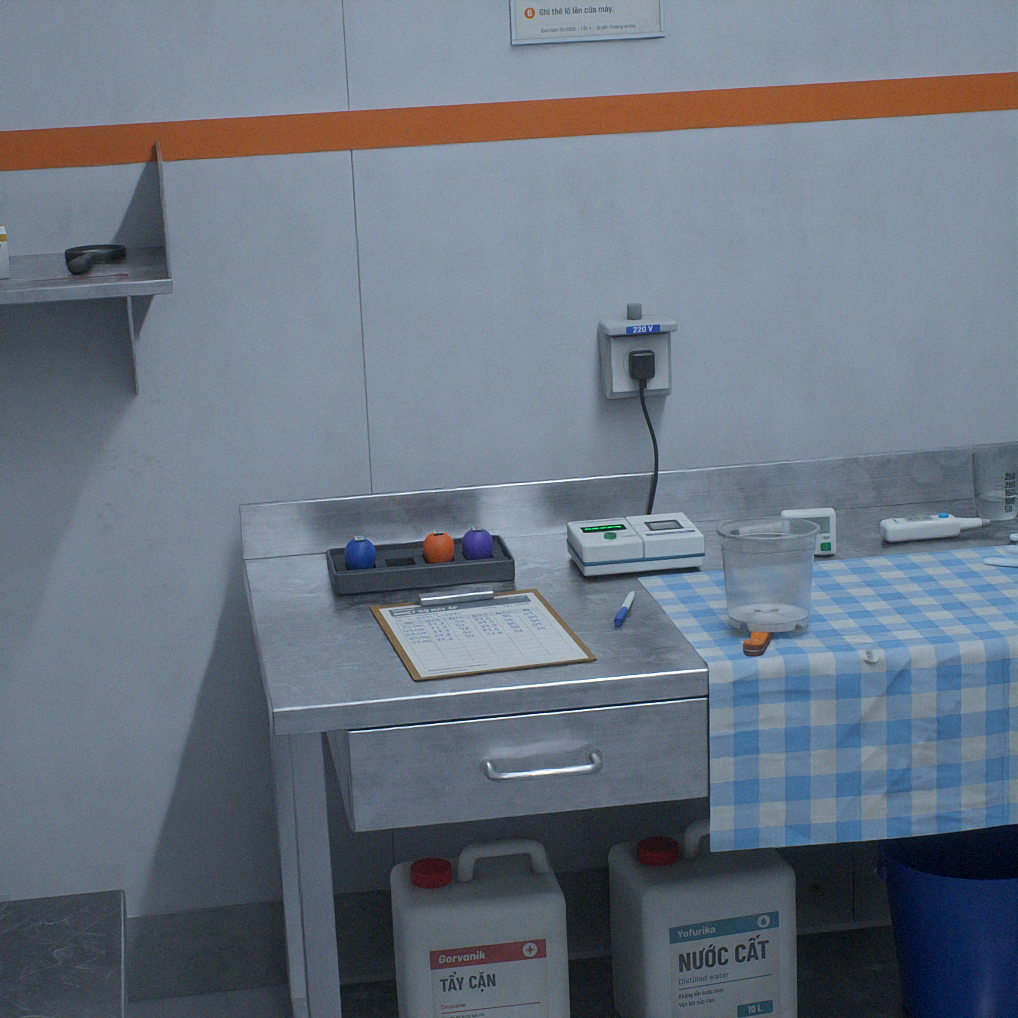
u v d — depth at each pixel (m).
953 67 3.536
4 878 3.615
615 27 3.439
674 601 3.171
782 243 3.561
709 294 3.563
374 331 3.497
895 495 3.597
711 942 3.308
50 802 3.597
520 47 3.429
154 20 3.340
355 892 3.707
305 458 3.528
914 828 2.987
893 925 3.442
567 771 2.859
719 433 3.619
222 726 3.610
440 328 3.512
